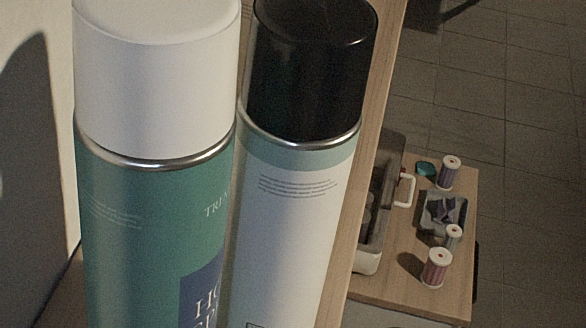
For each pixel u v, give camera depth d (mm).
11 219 354
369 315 1420
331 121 295
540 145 3179
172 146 240
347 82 286
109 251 272
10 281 370
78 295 425
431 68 3491
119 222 260
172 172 245
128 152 240
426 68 3486
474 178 1649
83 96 238
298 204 319
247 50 295
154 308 288
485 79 3480
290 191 314
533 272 2658
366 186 518
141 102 228
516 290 2589
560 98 3445
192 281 287
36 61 342
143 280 278
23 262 380
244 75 302
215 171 257
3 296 366
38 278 405
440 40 3673
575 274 2676
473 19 3855
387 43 649
